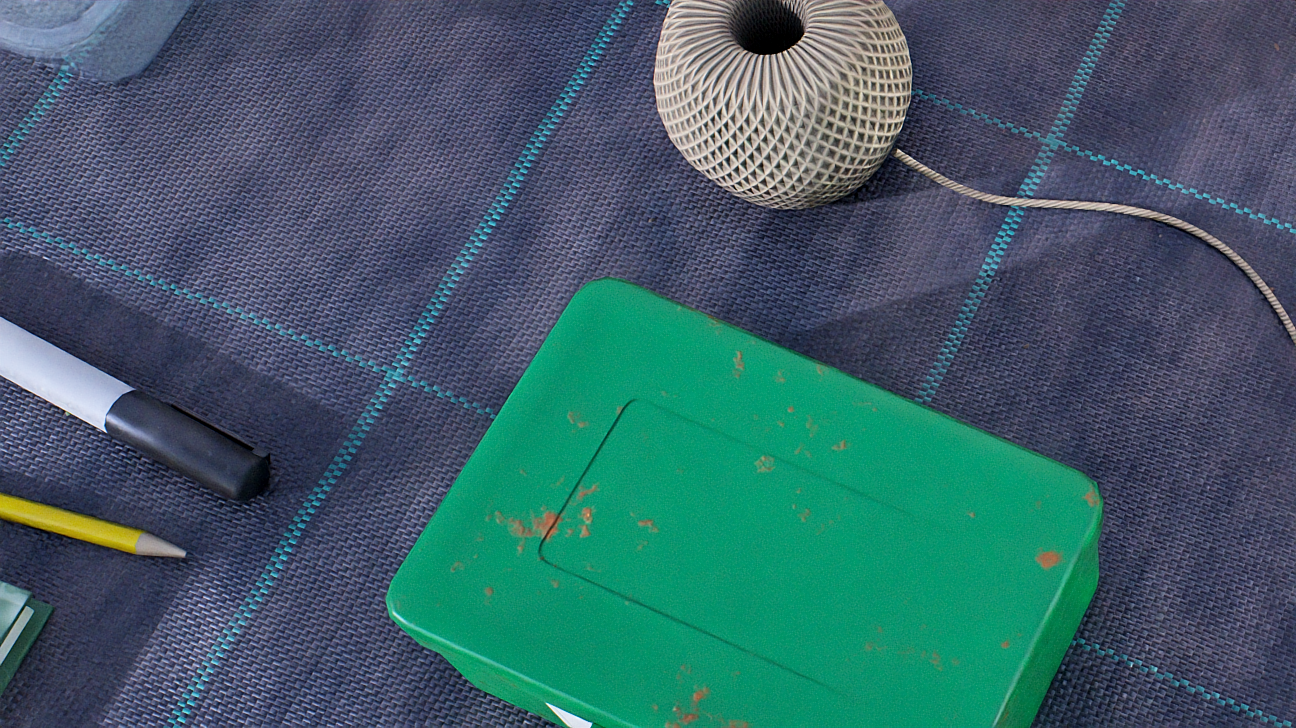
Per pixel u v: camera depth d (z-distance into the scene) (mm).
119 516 638
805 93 634
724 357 593
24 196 684
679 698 552
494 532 570
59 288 670
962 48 721
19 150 691
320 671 620
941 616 564
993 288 683
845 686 556
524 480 576
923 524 576
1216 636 635
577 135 701
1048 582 568
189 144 694
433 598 560
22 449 646
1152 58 723
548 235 685
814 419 587
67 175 687
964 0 730
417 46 714
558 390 588
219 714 614
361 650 624
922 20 726
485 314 672
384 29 716
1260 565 646
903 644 561
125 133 695
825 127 642
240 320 668
